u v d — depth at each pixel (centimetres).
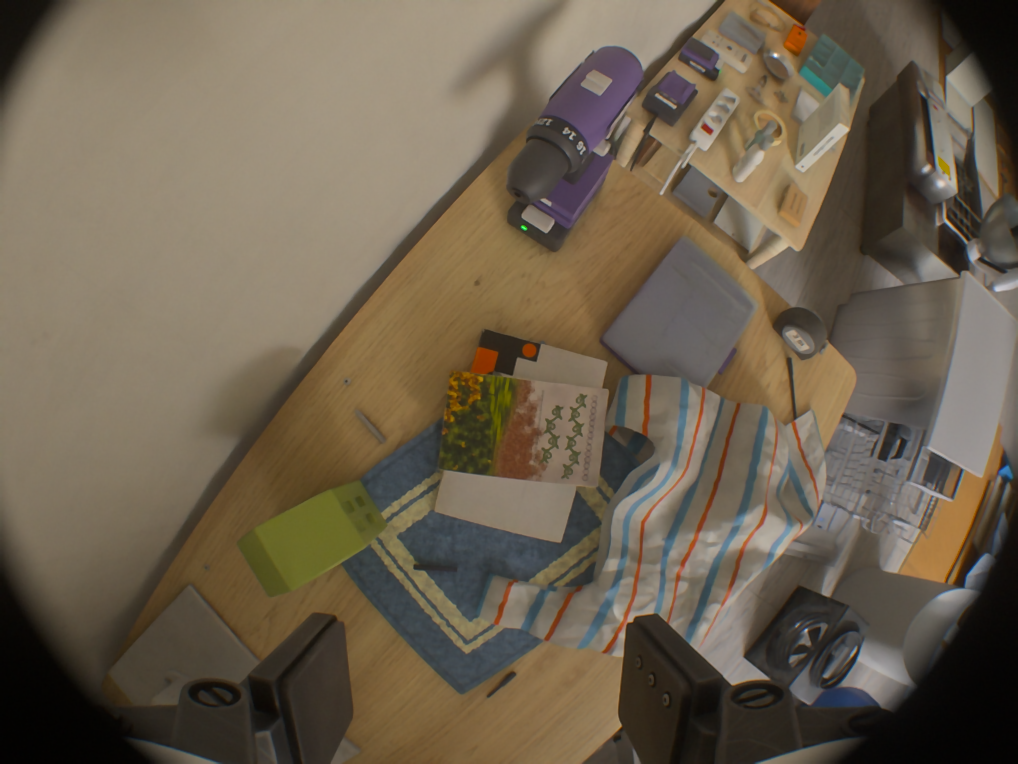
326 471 53.8
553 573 51.6
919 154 114.2
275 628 49.2
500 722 47.3
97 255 20.9
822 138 93.3
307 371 61.2
